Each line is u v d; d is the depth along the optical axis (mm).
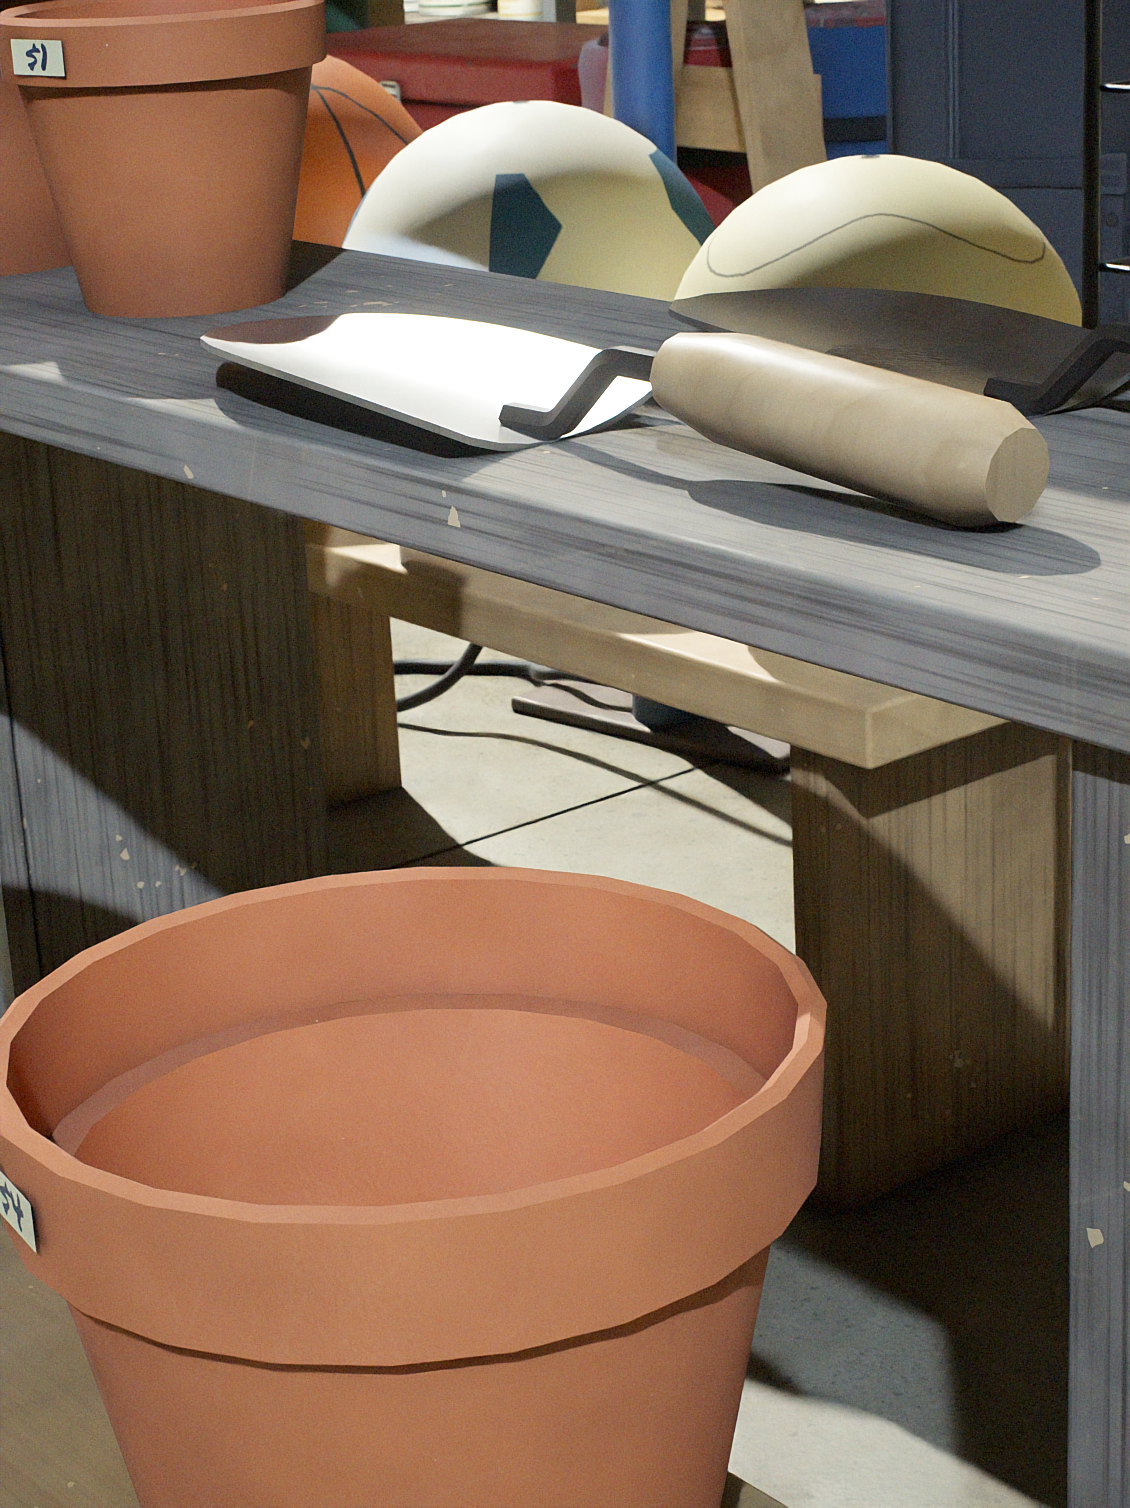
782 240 1375
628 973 696
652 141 2017
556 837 1974
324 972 709
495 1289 551
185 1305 560
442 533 747
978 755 1442
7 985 938
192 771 1512
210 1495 598
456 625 1546
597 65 3079
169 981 688
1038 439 657
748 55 2764
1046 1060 1530
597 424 781
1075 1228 642
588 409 763
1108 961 614
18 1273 859
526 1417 576
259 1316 554
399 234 1568
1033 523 670
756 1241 587
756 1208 584
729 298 881
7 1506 744
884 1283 1387
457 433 750
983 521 658
